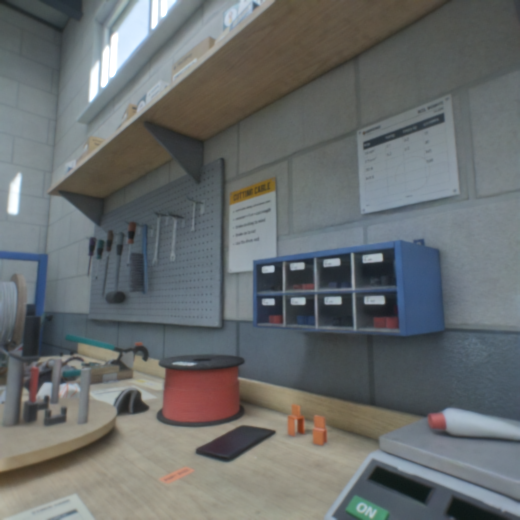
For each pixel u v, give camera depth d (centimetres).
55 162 295.3
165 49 166.4
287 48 85.4
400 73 79.5
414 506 39.2
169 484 55.8
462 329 65.9
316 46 84.8
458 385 65.4
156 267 149.1
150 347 150.1
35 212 288.8
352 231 84.8
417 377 70.8
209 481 56.6
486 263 63.9
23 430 67.2
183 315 130.8
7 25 291.1
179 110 112.5
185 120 118.6
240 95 104.6
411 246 61.3
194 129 124.8
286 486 54.8
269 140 108.6
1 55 285.6
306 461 63.5
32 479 58.4
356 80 88.0
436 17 74.9
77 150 253.7
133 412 91.8
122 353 138.0
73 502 51.1
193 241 130.6
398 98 79.2
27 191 286.7
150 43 167.2
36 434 64.9
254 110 112.7
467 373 64.5
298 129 100.3
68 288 238.2
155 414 91.5
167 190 148.5
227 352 113.5
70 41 295.2
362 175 83.4
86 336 205.9
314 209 93.6
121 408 92.5
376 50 84.5
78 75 269.2
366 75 85.8
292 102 103.1
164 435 76.7
